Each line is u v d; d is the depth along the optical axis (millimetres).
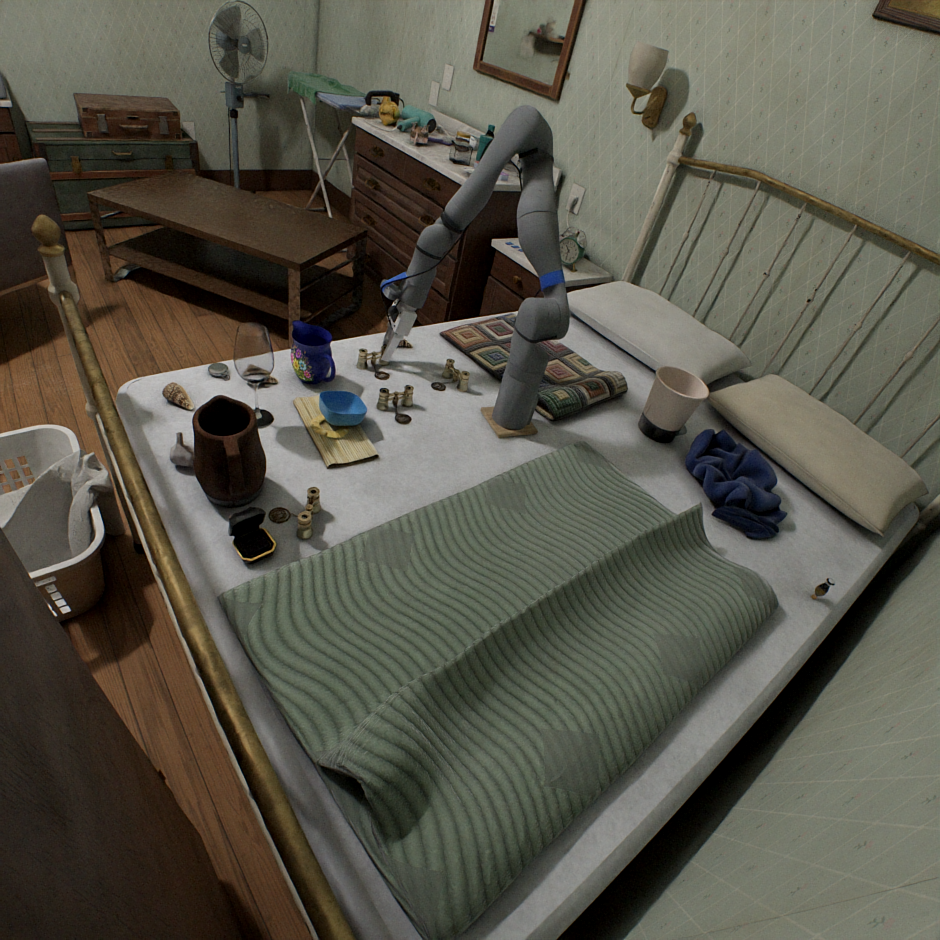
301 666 791
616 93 2017
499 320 1740
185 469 1042
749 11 1572
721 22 1645
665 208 2022
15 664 297
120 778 473
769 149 1670
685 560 1116
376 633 857
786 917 424
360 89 3318
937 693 570
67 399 1973
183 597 554
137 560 1560
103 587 1448
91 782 363
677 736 858
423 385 1423
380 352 1431
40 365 2077
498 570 1003
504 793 697
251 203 2612
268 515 1007
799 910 417
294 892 666
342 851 650
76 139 2700
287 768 711
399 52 2920
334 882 639
